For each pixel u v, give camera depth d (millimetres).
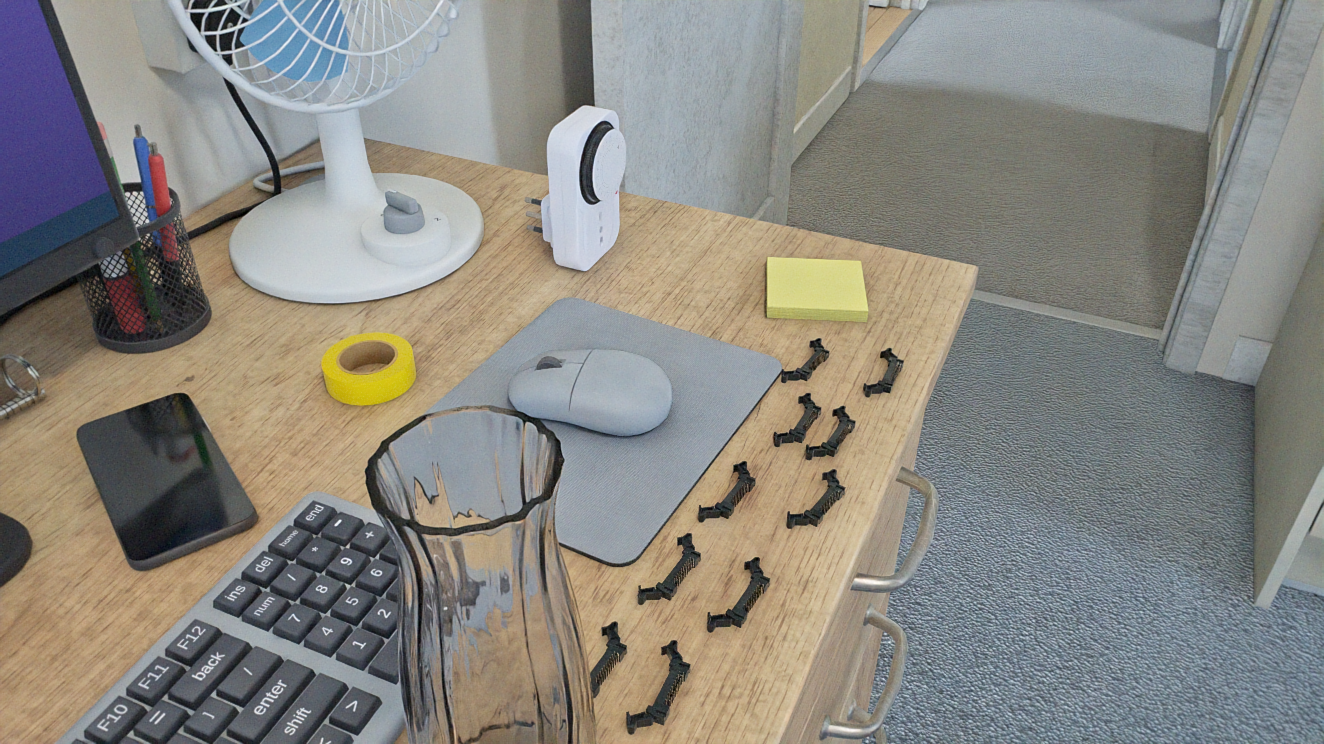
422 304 823
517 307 820
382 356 754
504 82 1393
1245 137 1740
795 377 741
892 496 888
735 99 1725
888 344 779
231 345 777
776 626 564
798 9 1903
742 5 1648
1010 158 2768
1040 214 2514
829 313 801
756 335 788
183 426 686
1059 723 1369
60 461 672
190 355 767
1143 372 1996
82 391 732
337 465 669
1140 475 1759
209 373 749
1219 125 2717
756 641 556
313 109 771
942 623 1503
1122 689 1412
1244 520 1673
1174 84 3198
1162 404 1916
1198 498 1714
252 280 833
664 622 566
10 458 674
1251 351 1924
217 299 829
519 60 1413
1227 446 1820
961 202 2564
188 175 950
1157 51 3434
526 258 881
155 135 906
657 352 763
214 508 624
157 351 771
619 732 511
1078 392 1945
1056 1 3868
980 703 1394
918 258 882
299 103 762
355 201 862
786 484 655
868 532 627
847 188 2625
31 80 594
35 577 592
